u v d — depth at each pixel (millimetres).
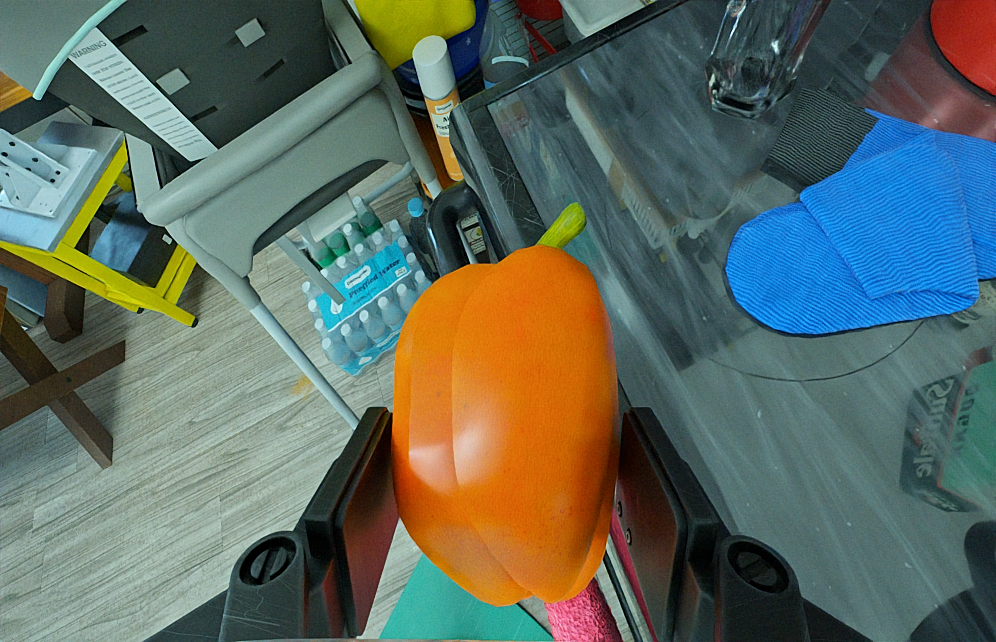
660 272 276
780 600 62
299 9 545
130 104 506
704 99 321
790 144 287
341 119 636
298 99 577
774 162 286
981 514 204
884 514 210
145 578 1181
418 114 896
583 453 88
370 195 1371
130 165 584
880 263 240
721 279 268
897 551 204
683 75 333
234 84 549
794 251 259
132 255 1291
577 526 90
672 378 251
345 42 605
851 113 288
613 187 306
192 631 65
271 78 575
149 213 550
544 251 103
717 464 230
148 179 567
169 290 1367
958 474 211
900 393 228
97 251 1322
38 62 433
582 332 94
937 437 218
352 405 1268
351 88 585
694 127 313
